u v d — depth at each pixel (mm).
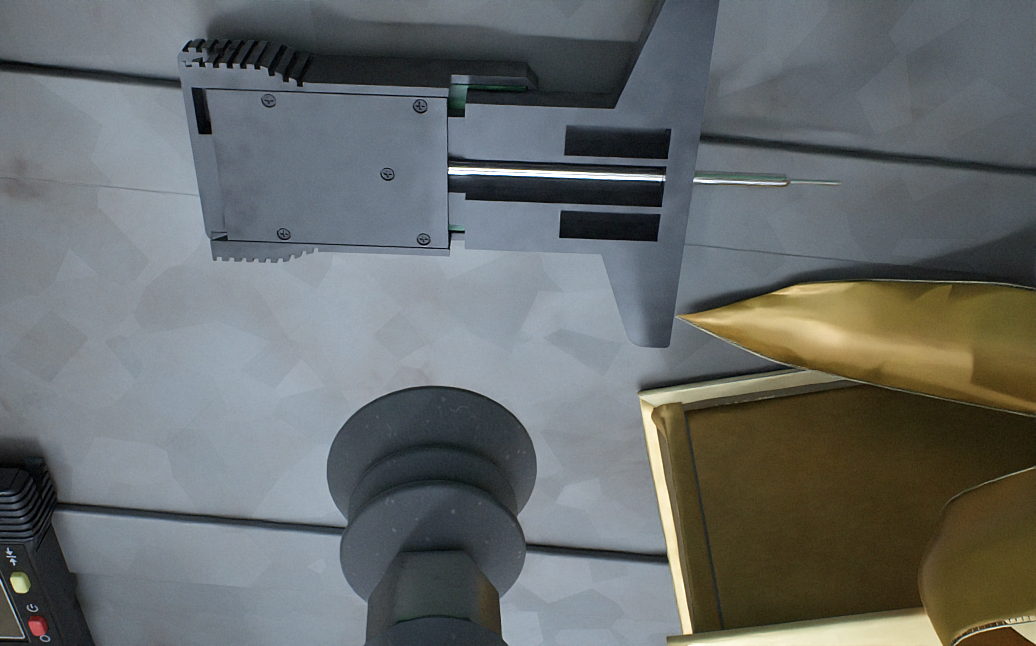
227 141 185
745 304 220
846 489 208
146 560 272
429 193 190
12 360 238
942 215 207
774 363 233
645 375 236
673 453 227
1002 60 192
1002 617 150
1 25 193
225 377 240
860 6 187
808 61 193
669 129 183
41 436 251
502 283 223
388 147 184
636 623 286
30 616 269
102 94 197
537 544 269
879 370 215
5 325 232
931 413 219
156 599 285
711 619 189
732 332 222
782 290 218
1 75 195
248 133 184
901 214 207
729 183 189
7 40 194
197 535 266
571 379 237
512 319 228
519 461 118
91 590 284
